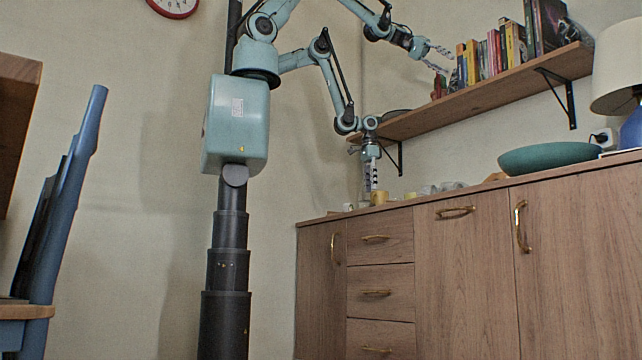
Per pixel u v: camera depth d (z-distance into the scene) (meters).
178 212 2.075
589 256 1.169
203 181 2.164
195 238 2.096
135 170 2.006
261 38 1.534
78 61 1.957
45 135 1.841
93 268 1.851
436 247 1.580
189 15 2.258
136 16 2.128
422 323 1.584
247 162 1.586
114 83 2.022
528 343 1.268
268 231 2.302
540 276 1.267
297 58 2.001
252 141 1.517
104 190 1.924
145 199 2.007
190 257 2.069
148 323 1.926
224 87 1.497
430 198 1.617
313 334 2.094
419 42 1.817
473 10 2.177
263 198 2.318
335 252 2.044
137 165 2.014
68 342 1.761
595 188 1.180
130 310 1.898
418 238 1.653
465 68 1.916
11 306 0.731
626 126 1.339
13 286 1.480
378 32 1.830
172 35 2.207
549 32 1.648
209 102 1.482
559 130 1.752
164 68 2.157
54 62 1.906
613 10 1.650
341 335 1.931
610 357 1.099
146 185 2.020
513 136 1.910
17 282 1.486
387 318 1.725
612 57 1.350
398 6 2.632
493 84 1.774
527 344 1.270
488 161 1.993
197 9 2.303
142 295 1.933
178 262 2.037
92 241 1.866
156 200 2.032
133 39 2.101
